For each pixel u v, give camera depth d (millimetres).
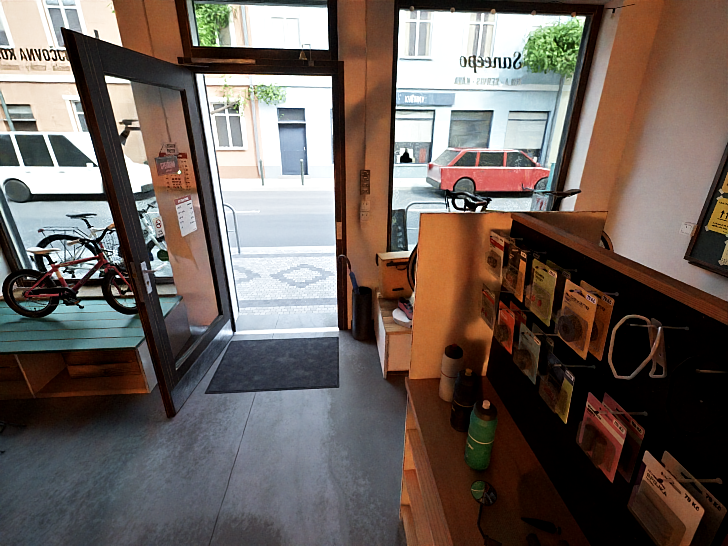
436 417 1204
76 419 2306
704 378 562
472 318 1304
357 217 2970
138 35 2367
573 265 869
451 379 1232
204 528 1680
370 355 2989
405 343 2579
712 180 2245
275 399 2491
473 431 980
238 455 2059
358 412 2381
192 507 1773
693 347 579
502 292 1251
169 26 2362
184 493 1841
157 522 1704
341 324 3344
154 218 2087
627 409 715
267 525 1695
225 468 1979
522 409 1131
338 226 2975
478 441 973
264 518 1726
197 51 2431
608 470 672
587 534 842
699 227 2311
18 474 1936
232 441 2152
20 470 1959
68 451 2076
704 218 2287
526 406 1106
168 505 1782
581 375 850
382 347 2747
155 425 2264
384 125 2710
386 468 1987
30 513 1740
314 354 2987
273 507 1776
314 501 1807
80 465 1990
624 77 2719
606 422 664
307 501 1806
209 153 2892
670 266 2542
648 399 666
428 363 1368
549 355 838
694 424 580
